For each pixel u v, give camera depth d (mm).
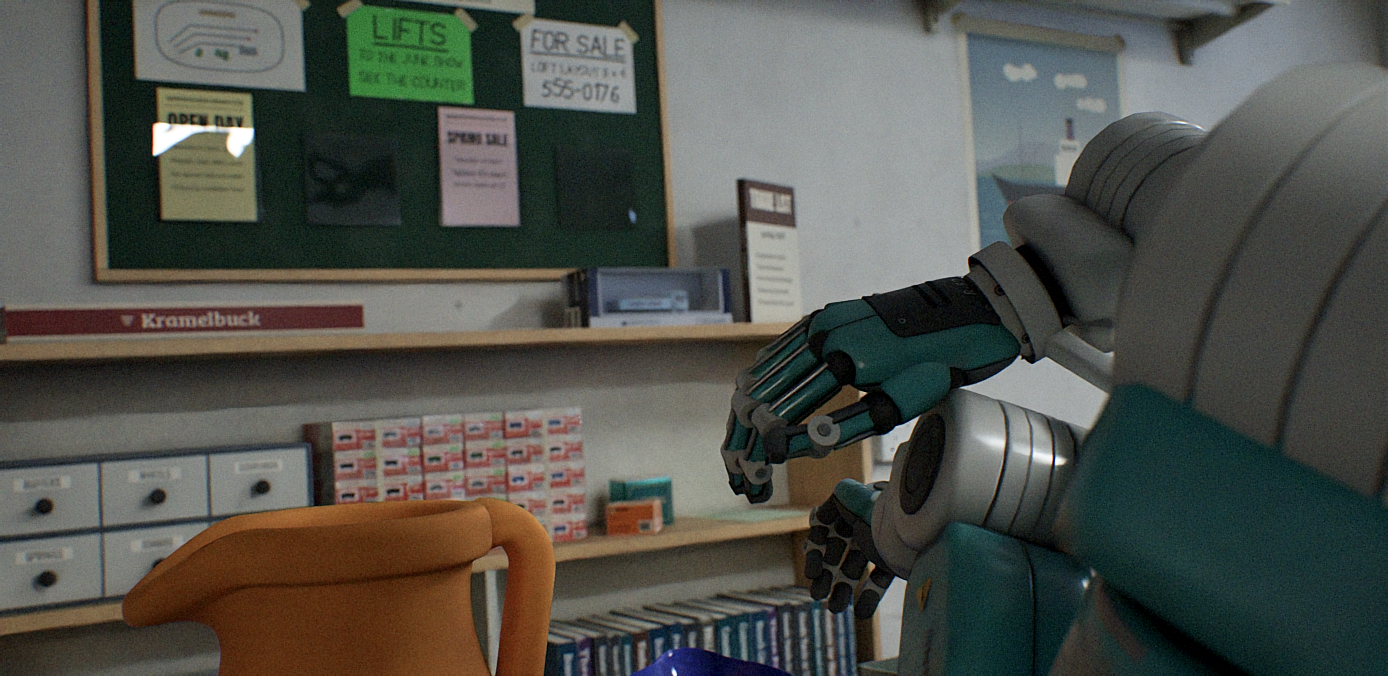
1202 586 222
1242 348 214
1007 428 442
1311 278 206
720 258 2725
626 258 2589
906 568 493
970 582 407
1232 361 216
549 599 617
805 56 2884
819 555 597
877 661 1198
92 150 2082
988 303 461
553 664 2224
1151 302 227
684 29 2720
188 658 2107
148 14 2146
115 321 1941
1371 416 198
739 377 478
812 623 2494
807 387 448
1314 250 207
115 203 2098
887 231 2971
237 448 1963
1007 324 459
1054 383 3220
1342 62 236
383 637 552
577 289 2399
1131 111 3449
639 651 2292
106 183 2093
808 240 2850
